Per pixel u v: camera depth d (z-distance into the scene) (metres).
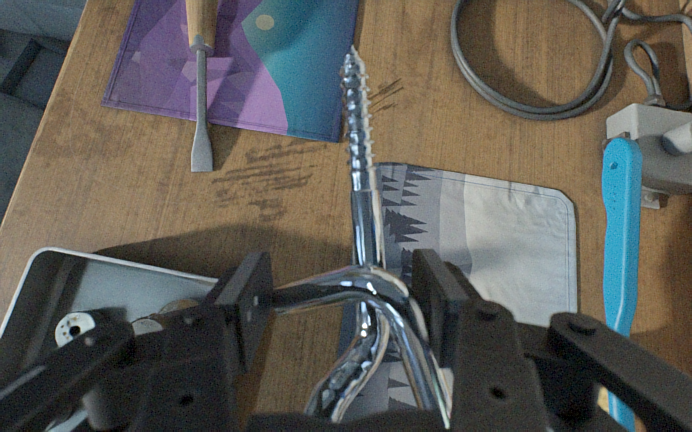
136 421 0.073
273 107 0.332
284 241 0.306
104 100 0.319
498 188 0.335
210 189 0.311
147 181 0.307
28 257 0.285
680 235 0.343
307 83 0.341
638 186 0.287
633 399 0.055
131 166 0.309
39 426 0.053
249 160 0.320
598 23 0.386
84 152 0.308
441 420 0.101
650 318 0.321
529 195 0.336
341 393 0.103
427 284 0.100
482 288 0.312
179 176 0.311
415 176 0.330
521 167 0.344
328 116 0.335
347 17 0.363
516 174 0.342
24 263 0.283
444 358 0.089
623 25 0.396
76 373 0.060
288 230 0.309
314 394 0.104
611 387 0.059
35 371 0.061
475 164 0.340
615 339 0.067
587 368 0.063
